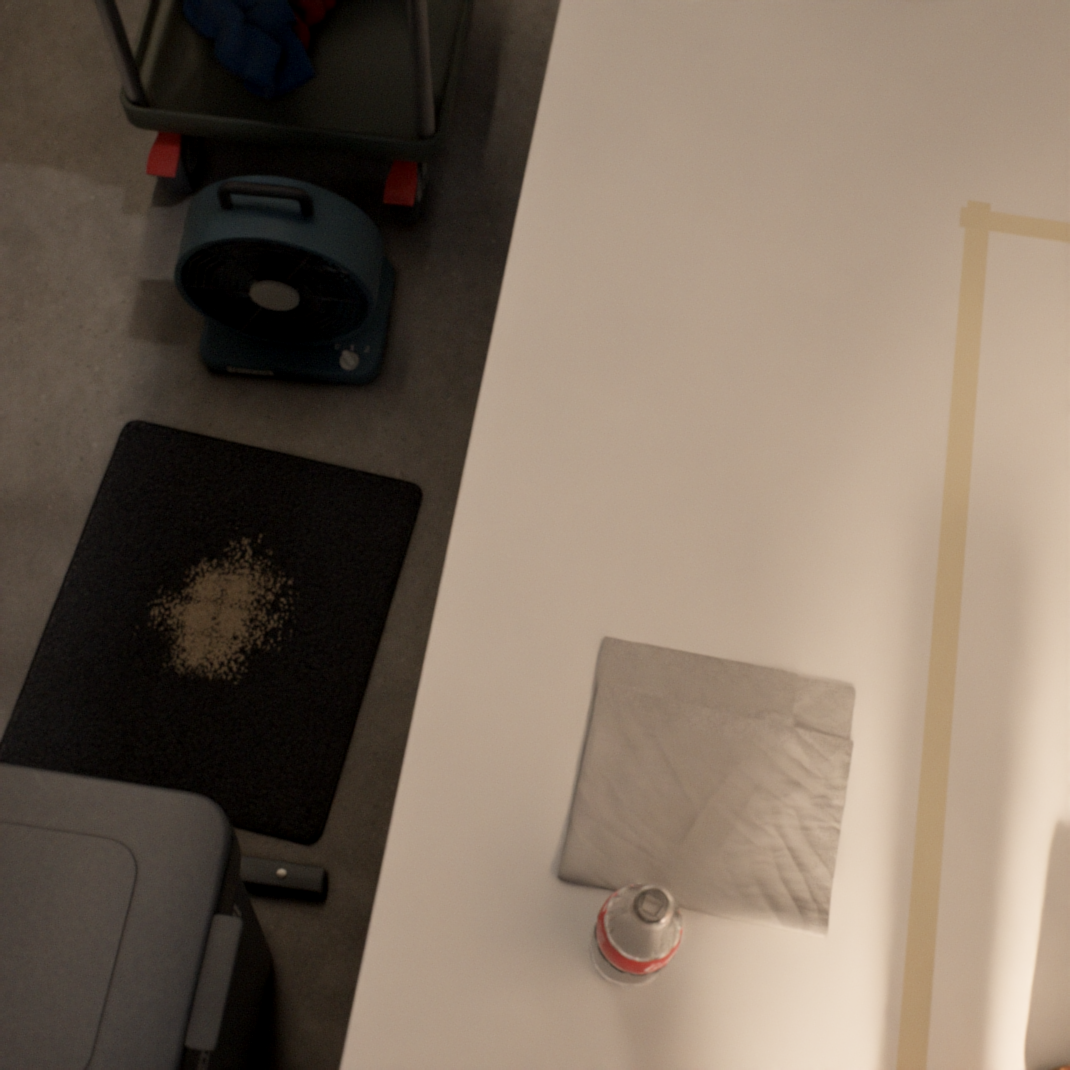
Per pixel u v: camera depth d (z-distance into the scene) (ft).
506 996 3.325
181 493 6.838
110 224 7.395
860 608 3.675
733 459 3.820
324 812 6.312
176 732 6.426
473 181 7.518
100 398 7.039
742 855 3.433
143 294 7.251
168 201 7.450
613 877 3.388
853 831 3.471
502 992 3.328
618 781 3.493
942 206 4.114
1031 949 3.378
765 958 3.363
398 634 6.627
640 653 3.617
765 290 4.007
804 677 3.604
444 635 3.635
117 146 7.567
